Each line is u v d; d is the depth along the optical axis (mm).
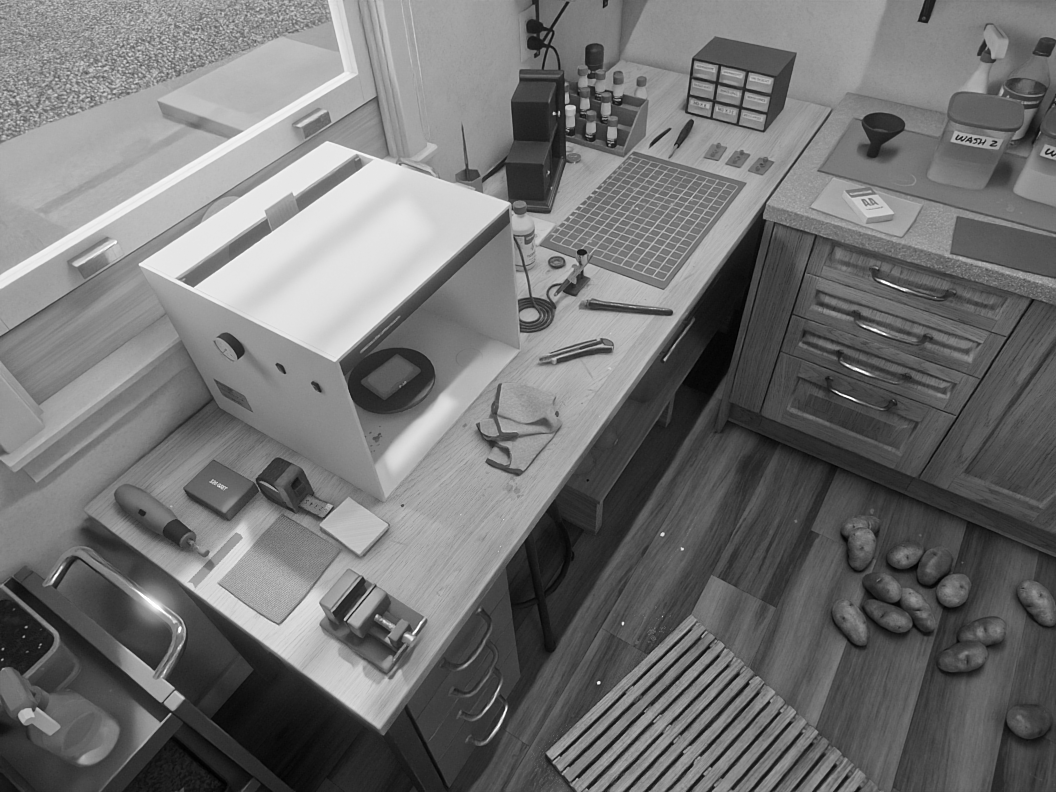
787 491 2082
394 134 1511
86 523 1218
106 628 1347
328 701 1740
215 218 1138
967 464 1798
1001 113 1499
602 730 1650
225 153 1203
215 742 1068
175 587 1462
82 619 1048
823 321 1749
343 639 1000
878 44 1805
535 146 1655
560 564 1958
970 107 1521
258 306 991
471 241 1077
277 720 1716
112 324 1155
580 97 1870
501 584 1320
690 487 2105
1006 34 1649
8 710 800
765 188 1707
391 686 965
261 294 1008
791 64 1841
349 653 998
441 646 1004
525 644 1813
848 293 1660
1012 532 1938
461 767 1579
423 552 1098
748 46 1878
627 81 2101
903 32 1758
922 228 1498
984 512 1946
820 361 1834
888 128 1654
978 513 1960
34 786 935
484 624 1326
